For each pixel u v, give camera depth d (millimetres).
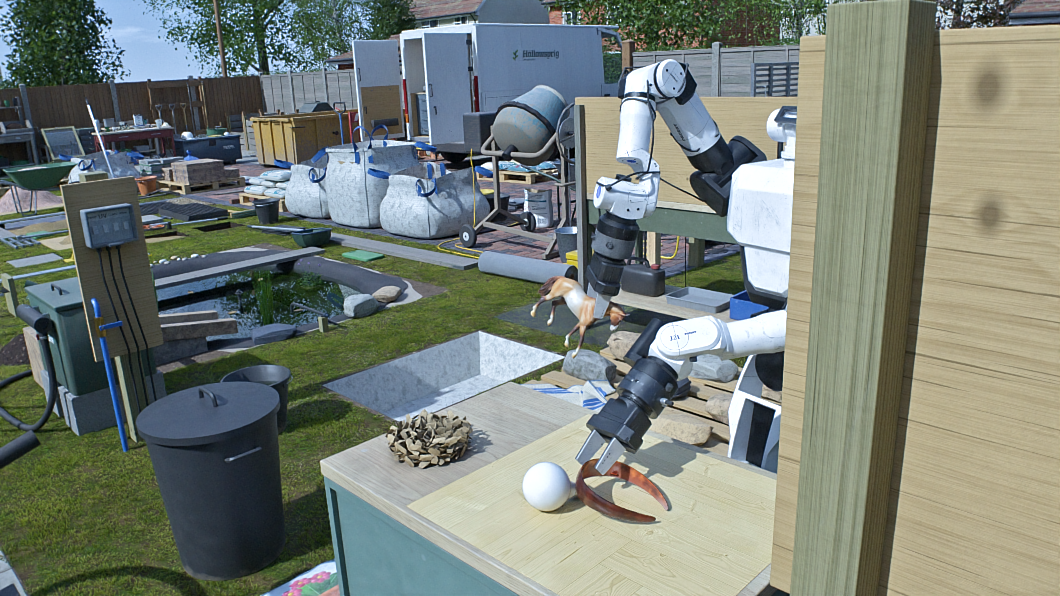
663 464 1411
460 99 11945
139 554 2699
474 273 6345
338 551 1515
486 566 1159
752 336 1350
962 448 624
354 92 17321
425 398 4564
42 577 2578
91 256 3269
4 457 1315
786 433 739
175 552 2706
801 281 693
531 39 12799
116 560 2667
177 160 13059
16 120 16367
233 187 12317
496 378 4799
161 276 6997
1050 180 538
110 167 11855
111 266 3301
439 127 11729
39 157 16807
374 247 7313
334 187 8500
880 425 623
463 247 7333
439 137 11760
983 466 615
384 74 12996
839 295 607
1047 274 553
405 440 1463
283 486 3135
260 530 2558
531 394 1745
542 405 1685
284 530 2730
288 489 3110
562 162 6755
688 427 3002
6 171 10202
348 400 3957
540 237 6874
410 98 13446
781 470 752
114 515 2942
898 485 670
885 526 683
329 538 2761
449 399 4537
